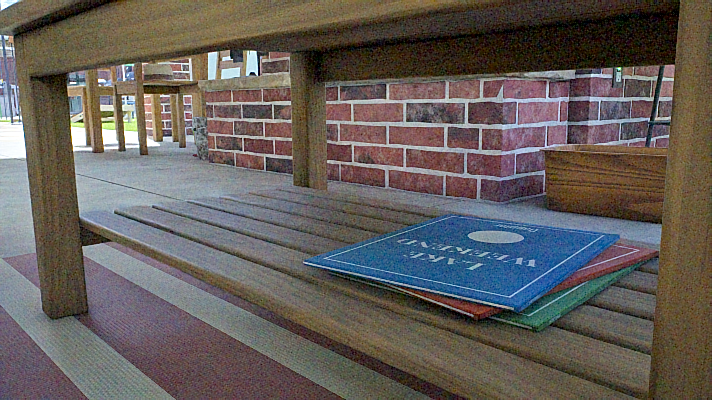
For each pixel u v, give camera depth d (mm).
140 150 3478
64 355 692
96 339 738
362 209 855
